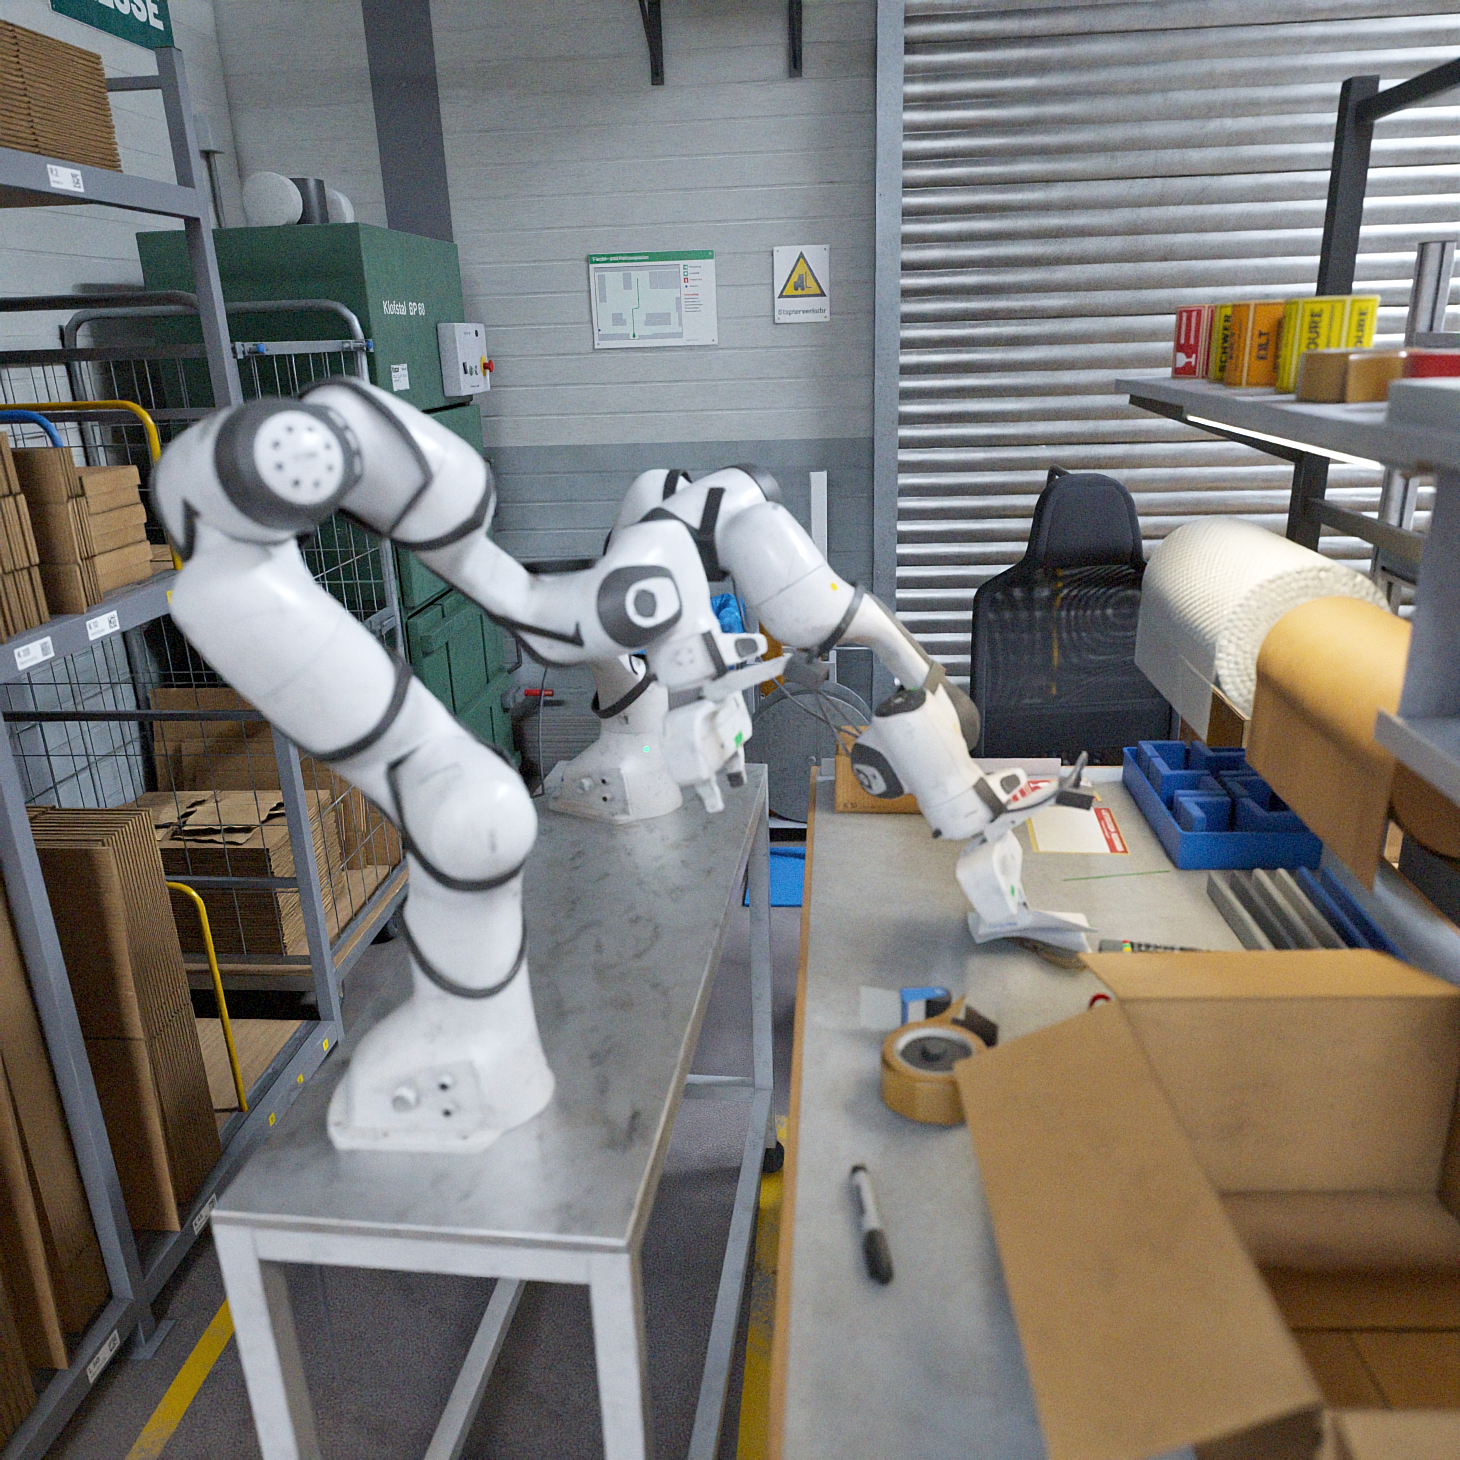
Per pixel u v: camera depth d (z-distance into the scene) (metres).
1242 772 1.829
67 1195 1.854
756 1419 1.822
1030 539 2.507
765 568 1.429
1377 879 1.642
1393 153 3.521
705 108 3.730
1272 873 1.670
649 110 3.746
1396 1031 0.998
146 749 3.383
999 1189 0.863
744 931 3.307
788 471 4.083
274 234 2.956
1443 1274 0.960
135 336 3.338
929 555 4.038
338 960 2.825
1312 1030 1.000
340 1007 2.960
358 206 3.918
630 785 1.853
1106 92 3.540
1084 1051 0.952
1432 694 0.971
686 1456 1.767
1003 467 3.922
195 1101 2.192
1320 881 1.608
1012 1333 0.925
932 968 1.454
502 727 4.084
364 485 1.001
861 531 4.130
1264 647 1.419
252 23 3.761
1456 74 1.394
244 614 0.918
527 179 3.844
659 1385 1.888
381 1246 1.039
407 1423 1.837
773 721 3.377
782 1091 2.607
